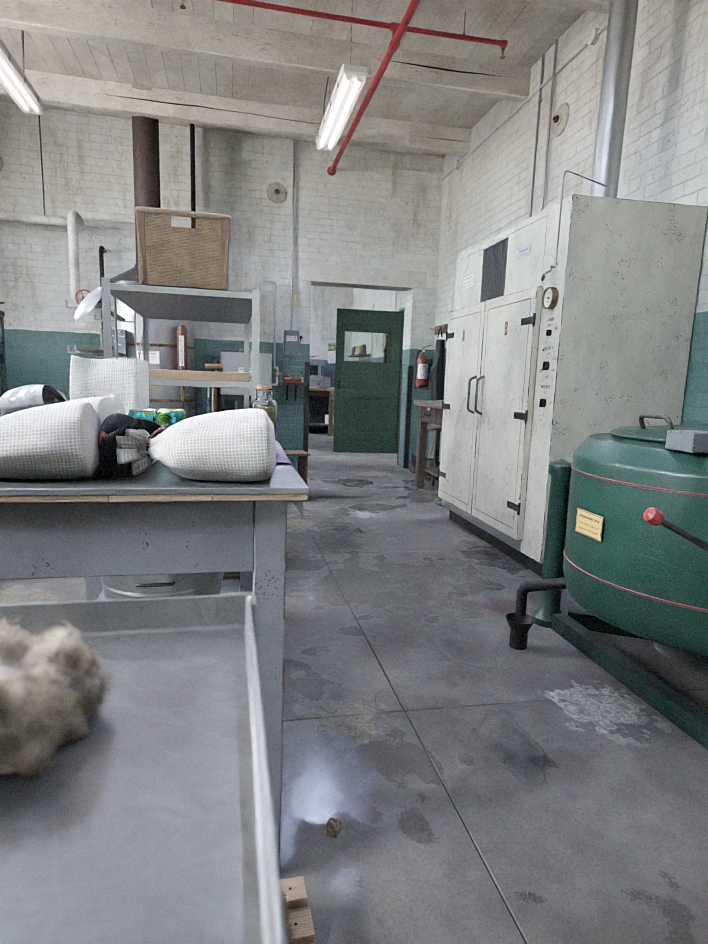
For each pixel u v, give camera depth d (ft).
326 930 3.803
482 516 12.669
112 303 18.376
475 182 19.727
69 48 16.135
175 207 20.987
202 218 9.283
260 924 0.932
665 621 6.062
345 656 7.498
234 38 14.686
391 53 13.885
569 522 7.401
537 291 10.519
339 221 22.151
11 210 20.034
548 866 4.365
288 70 15.282
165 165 20.729
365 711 6.272
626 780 5.347
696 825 4.846
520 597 7.812
